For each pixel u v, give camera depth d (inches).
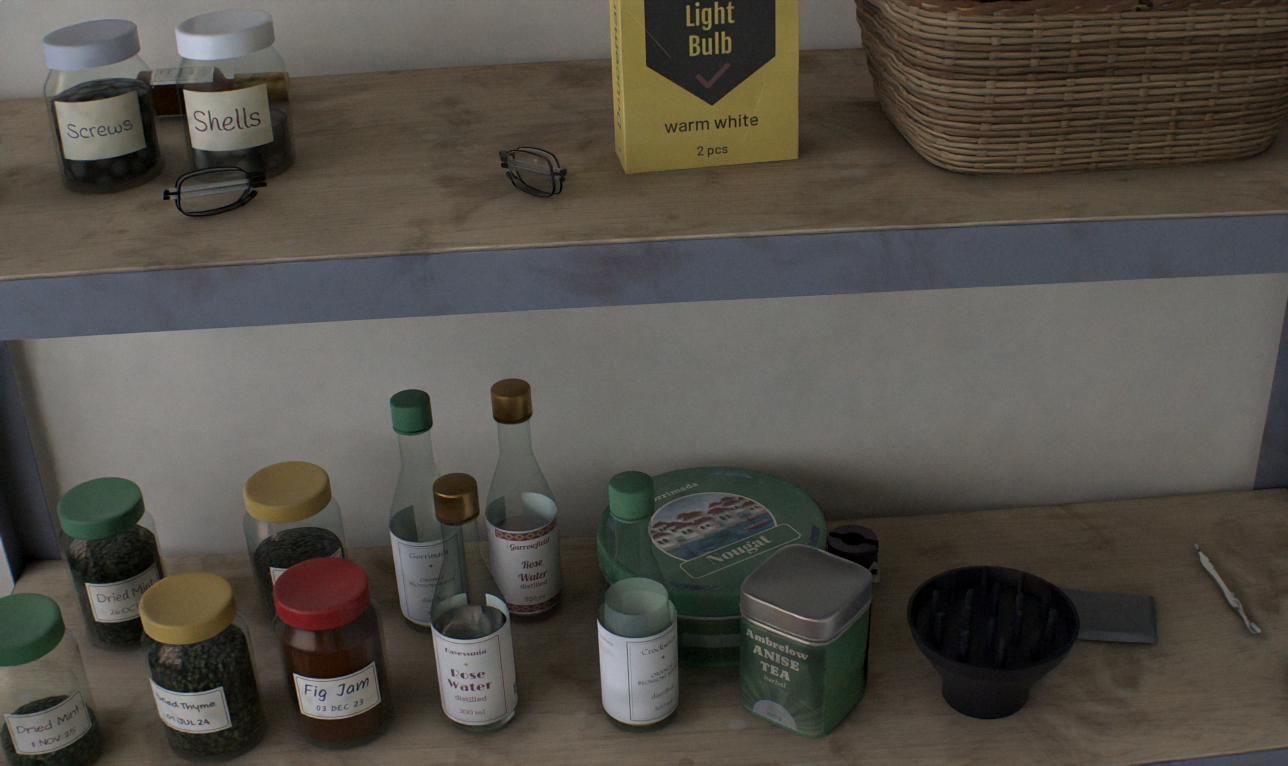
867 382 54.37
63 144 38.56
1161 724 45.59
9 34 46.64
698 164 38.98
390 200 37.86
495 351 53.00
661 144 38.56
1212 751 44.37
